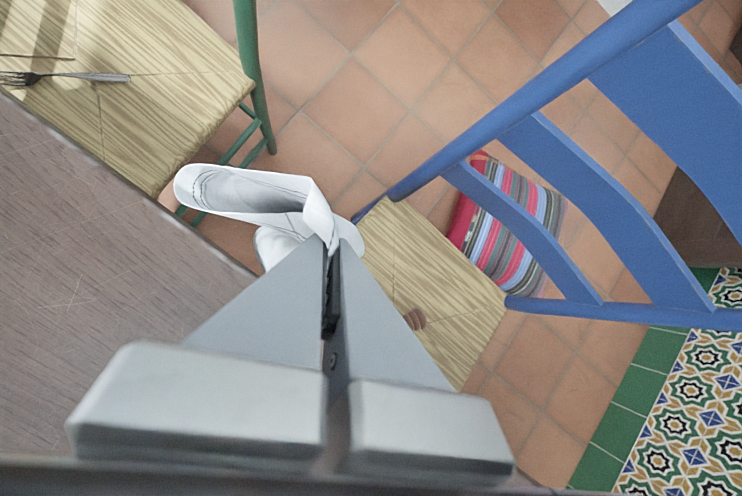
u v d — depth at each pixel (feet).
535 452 3.837
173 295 0.749
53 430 0.681
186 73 1.680
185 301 0.755
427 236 1.992
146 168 1.615
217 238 3.045
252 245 3.123
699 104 0.721
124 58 1.611
